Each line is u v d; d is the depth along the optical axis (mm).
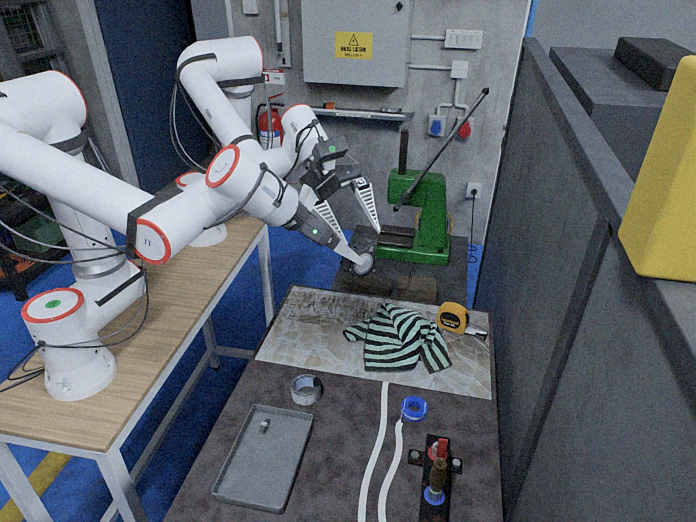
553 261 810
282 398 1030
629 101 964
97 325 1058
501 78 2626
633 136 967
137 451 1885
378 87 2794
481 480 875
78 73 3165
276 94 2949
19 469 1136
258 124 2938
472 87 2683
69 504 1705
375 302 1306
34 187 775
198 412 2043
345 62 2586
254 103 3010
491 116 2743
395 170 1641
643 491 406
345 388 1054
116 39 3178
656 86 1035
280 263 3001
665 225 390
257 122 2960
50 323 963
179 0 3725
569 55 1367
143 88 3498
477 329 1217
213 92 1206
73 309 991
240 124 1171
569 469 599
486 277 1774
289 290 1352
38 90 876
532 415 787
